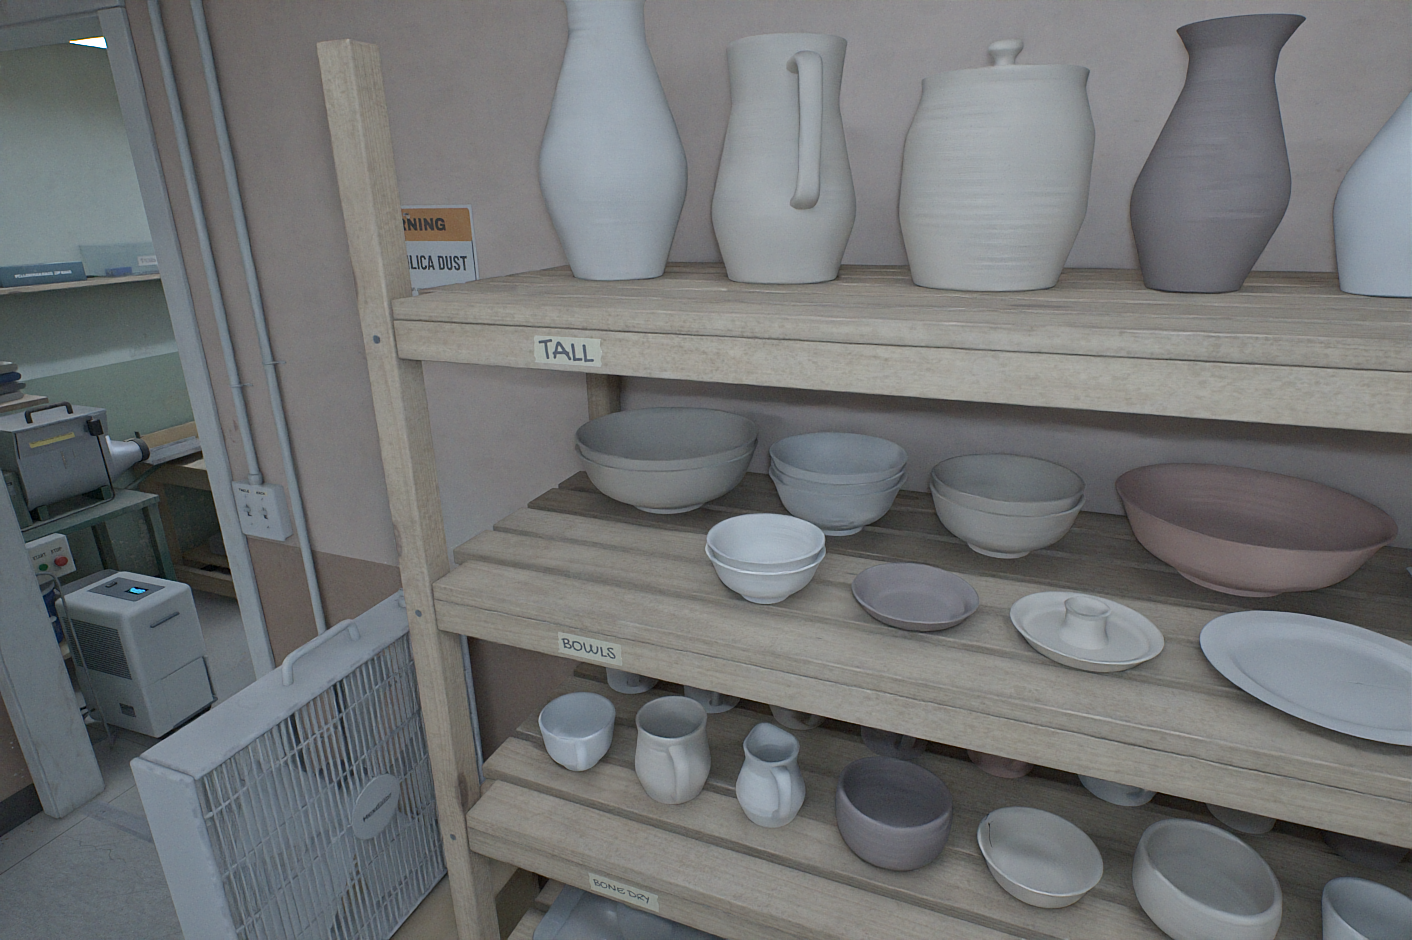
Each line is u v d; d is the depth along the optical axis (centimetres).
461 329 72.3
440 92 116.3
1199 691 65.1
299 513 154.6
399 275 75.2
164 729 273.8
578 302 70.0
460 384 131.9
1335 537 80.6
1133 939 77.1
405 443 78.8
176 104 134.0
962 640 71.7
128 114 139.4
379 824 126.6
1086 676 66.1
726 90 100.9
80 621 264.7
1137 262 89.7
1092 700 63.0
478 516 139.7
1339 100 78.8
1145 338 51.7
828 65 75.2
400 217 74.5
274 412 147.7
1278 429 89.7
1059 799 94.9
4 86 302.0
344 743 129.9
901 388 58.8
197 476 345.1
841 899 82.1
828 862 86.6
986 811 93.9
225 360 148.3
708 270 96.7
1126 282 78.1
